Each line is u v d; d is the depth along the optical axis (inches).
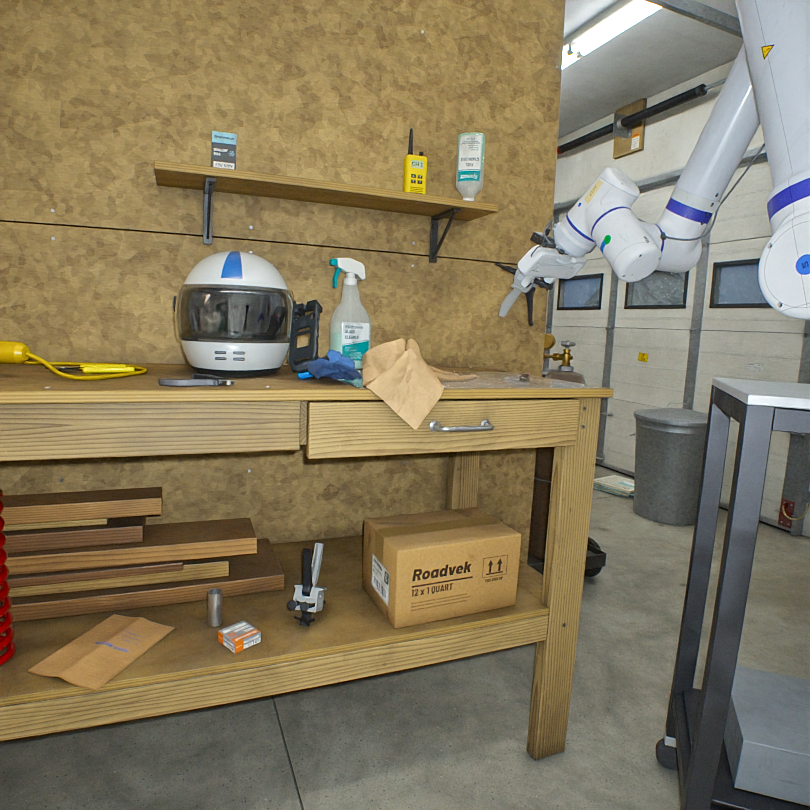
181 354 54.84
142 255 52.26
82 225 50.03
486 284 66.17
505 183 65.21
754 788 36.87
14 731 34.08
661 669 66.06
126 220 51.32
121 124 49.97
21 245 48.46
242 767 48.79
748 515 33.21
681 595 85.76
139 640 40.74
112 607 44.79
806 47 31.36
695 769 35.94
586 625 76.08
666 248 47.01
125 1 48.53
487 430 41.25
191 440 35.71
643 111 146.66
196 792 45.71
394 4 57.44
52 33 46.85
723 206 128.78
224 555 47.95
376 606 48.02
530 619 48.24
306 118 55.93
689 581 47.55
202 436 35.93
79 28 47.55
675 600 84.05
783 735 37.28
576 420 45.97
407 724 55.46
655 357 149.24
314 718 55.74
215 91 52.47
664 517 119.09
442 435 41.54
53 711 34.82
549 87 65.55
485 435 42.92
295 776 48.12
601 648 70.43
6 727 33.87
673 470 116.63
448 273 64.17
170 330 54.14
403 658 44.01
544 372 92.78
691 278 137.87
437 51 59.90
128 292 52.28
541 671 50.05
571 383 49.94
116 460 53.98
